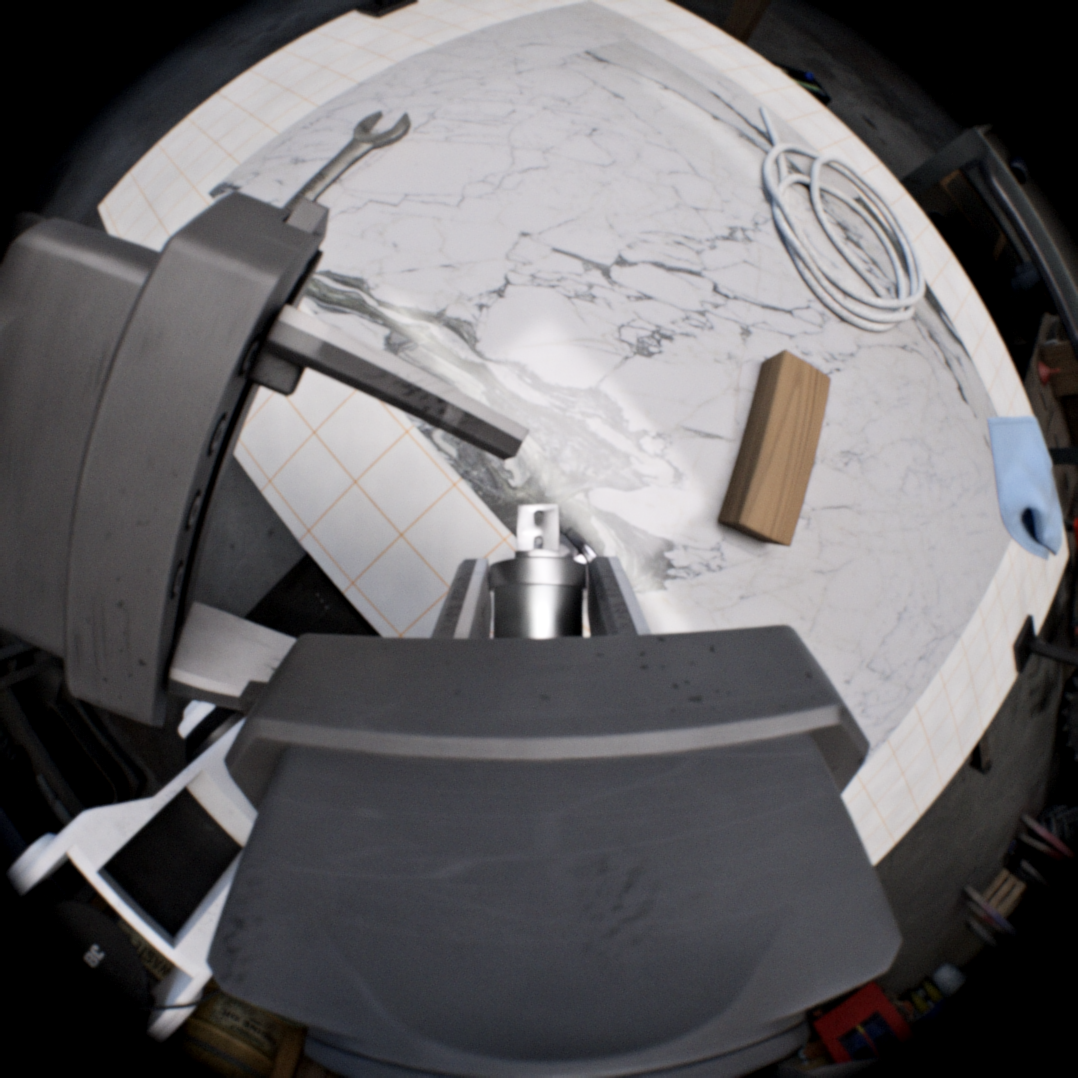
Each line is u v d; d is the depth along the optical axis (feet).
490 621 0.461
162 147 0.777
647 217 0.930
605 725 0.191
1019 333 1.578
